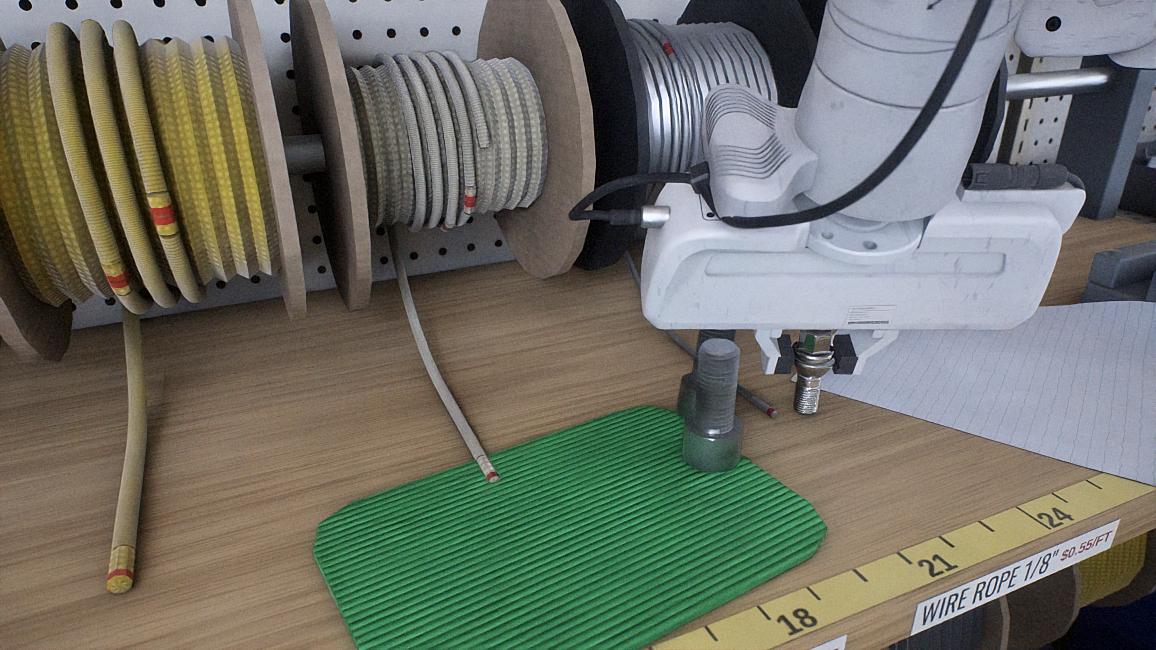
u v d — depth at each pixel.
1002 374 0.493
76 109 0.367
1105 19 0.429
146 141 0.374
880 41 0.284
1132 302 0.534
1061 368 0.503
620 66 0.460
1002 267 0.376
